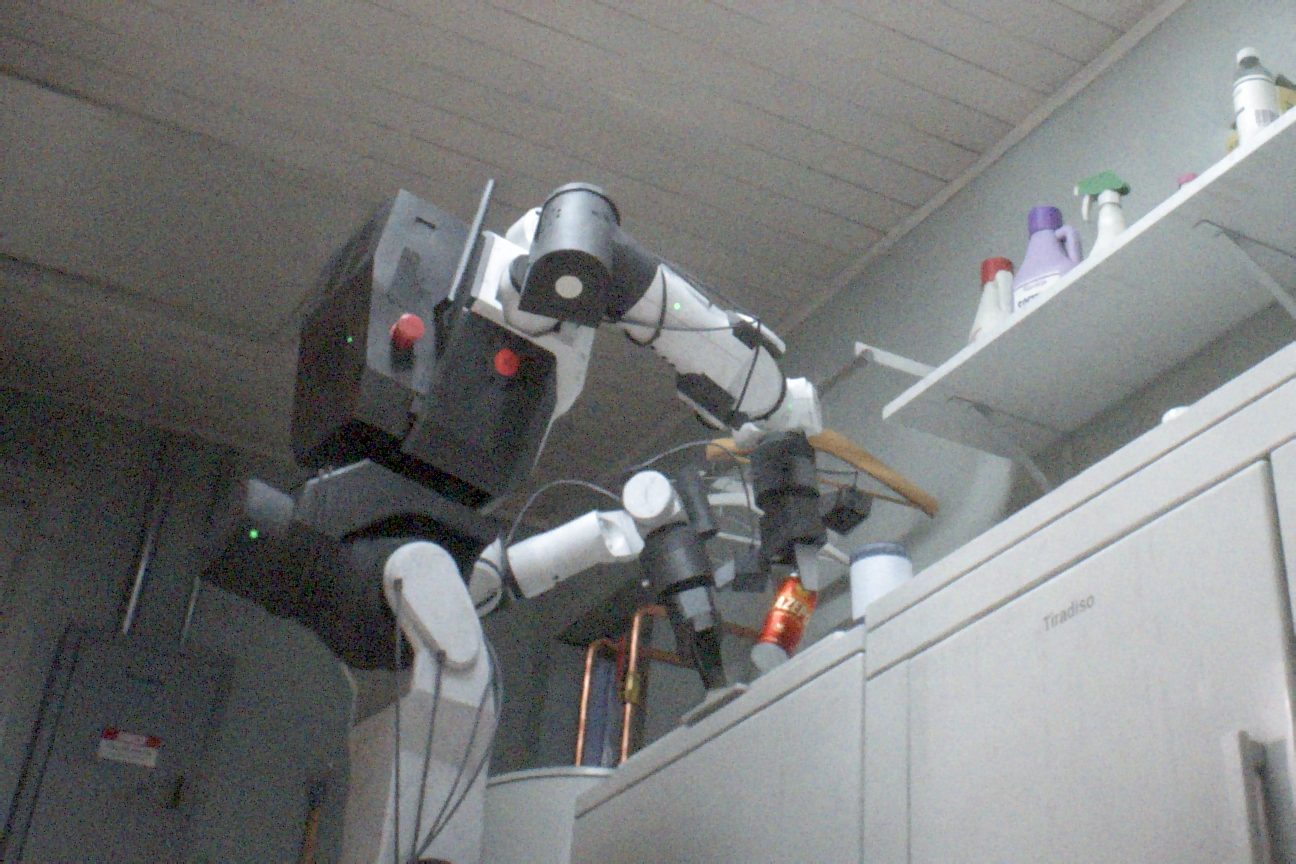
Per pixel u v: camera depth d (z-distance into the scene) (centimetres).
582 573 470.5
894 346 377.2
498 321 223.0
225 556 197.9
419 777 197.3
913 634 187.8
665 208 386.0
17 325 423.4
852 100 357.8
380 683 212.4
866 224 390.2
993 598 178.4
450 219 229.9
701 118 362.4
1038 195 351.3
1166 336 290.6
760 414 238.6
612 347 429.2
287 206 385.6
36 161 374.0
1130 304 283.4
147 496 445.3
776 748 206.4
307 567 201.1
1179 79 325.6
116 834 394.2
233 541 198.0
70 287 408.2
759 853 201.6
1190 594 154.4
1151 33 338.3
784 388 240.2
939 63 349.0
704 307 228.7
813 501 249.6
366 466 209.9
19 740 402.7
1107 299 282.4
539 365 224.3
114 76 353.4
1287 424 152.4
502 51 347.4
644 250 226.4
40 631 416.6
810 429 254.6
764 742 209.0
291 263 402.1
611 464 473.6
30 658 412.5
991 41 344.0
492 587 250.3
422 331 216.5
